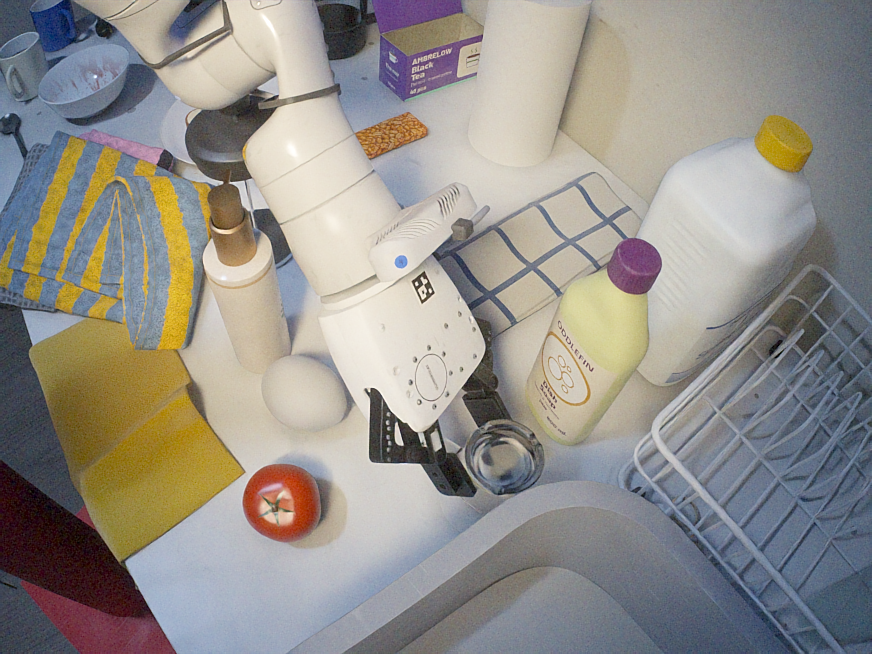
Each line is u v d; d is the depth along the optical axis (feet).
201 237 1.999
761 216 1.398
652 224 1.630
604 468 1.794
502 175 2.428
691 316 1.644
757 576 1.621
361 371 1.286
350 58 2.811
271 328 1.701
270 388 1.655
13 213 1.847
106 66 2.556
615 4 2.185
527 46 1.979
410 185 2.352
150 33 0.912
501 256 2.143
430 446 1.364
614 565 1.339
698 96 2.123
